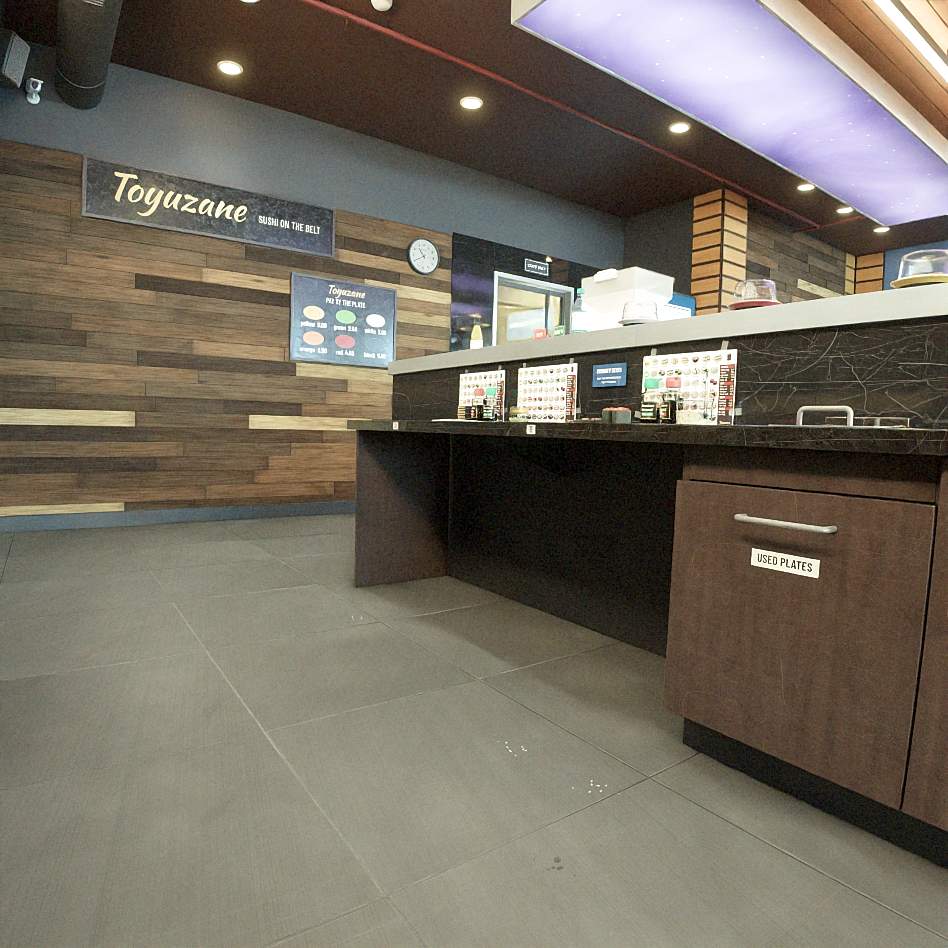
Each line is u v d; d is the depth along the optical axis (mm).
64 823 1018
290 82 4009
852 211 5931
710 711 1249
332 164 4641
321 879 928
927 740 922
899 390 1379
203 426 4275
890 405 1396
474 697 1619
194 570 2894
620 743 1388
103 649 1842
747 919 860
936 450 892
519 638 2094
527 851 1013
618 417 1506
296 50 3642
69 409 3800
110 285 3864
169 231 4038
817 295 6900
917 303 1324
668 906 888
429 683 1698
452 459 2919
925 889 905
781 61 3106
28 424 3670
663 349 1923
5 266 3525
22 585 2499
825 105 3505
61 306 3715
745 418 1702
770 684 1142
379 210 4897
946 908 862
